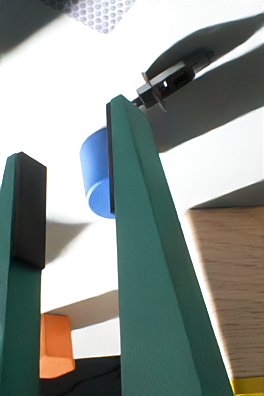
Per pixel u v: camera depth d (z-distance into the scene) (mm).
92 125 375
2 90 345
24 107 356
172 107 374
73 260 479
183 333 119
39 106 357
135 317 128
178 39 337
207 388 114
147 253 133
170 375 117
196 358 117
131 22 324
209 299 407
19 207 167
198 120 385
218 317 398
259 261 428
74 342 578
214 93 370
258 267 425
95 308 538
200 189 437
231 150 411
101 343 588
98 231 456
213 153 410
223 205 455
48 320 526
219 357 125
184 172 420
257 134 403
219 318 397
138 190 142
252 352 385
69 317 543
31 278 164
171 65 350
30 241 166
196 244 432
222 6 326
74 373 1813
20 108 356
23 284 161
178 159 410
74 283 503
